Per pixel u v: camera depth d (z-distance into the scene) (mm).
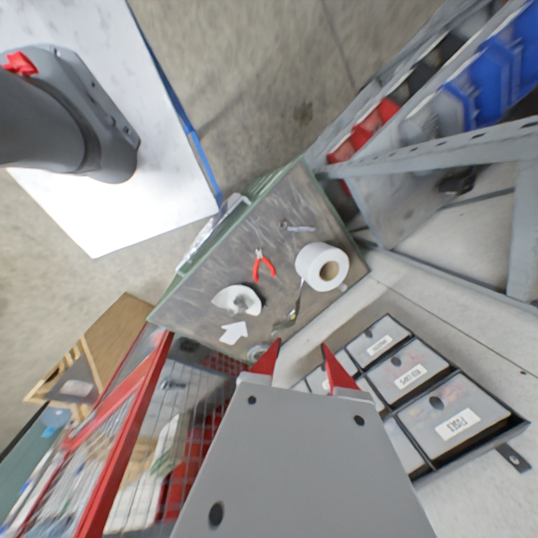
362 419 104
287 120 1174
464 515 314
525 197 254
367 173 468
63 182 381
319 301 755
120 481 351
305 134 1237
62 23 290
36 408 1783
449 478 345
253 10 917
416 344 417
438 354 365
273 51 1006
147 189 423
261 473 79
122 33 309
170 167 414
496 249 512
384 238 704
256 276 617
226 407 834
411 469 375
